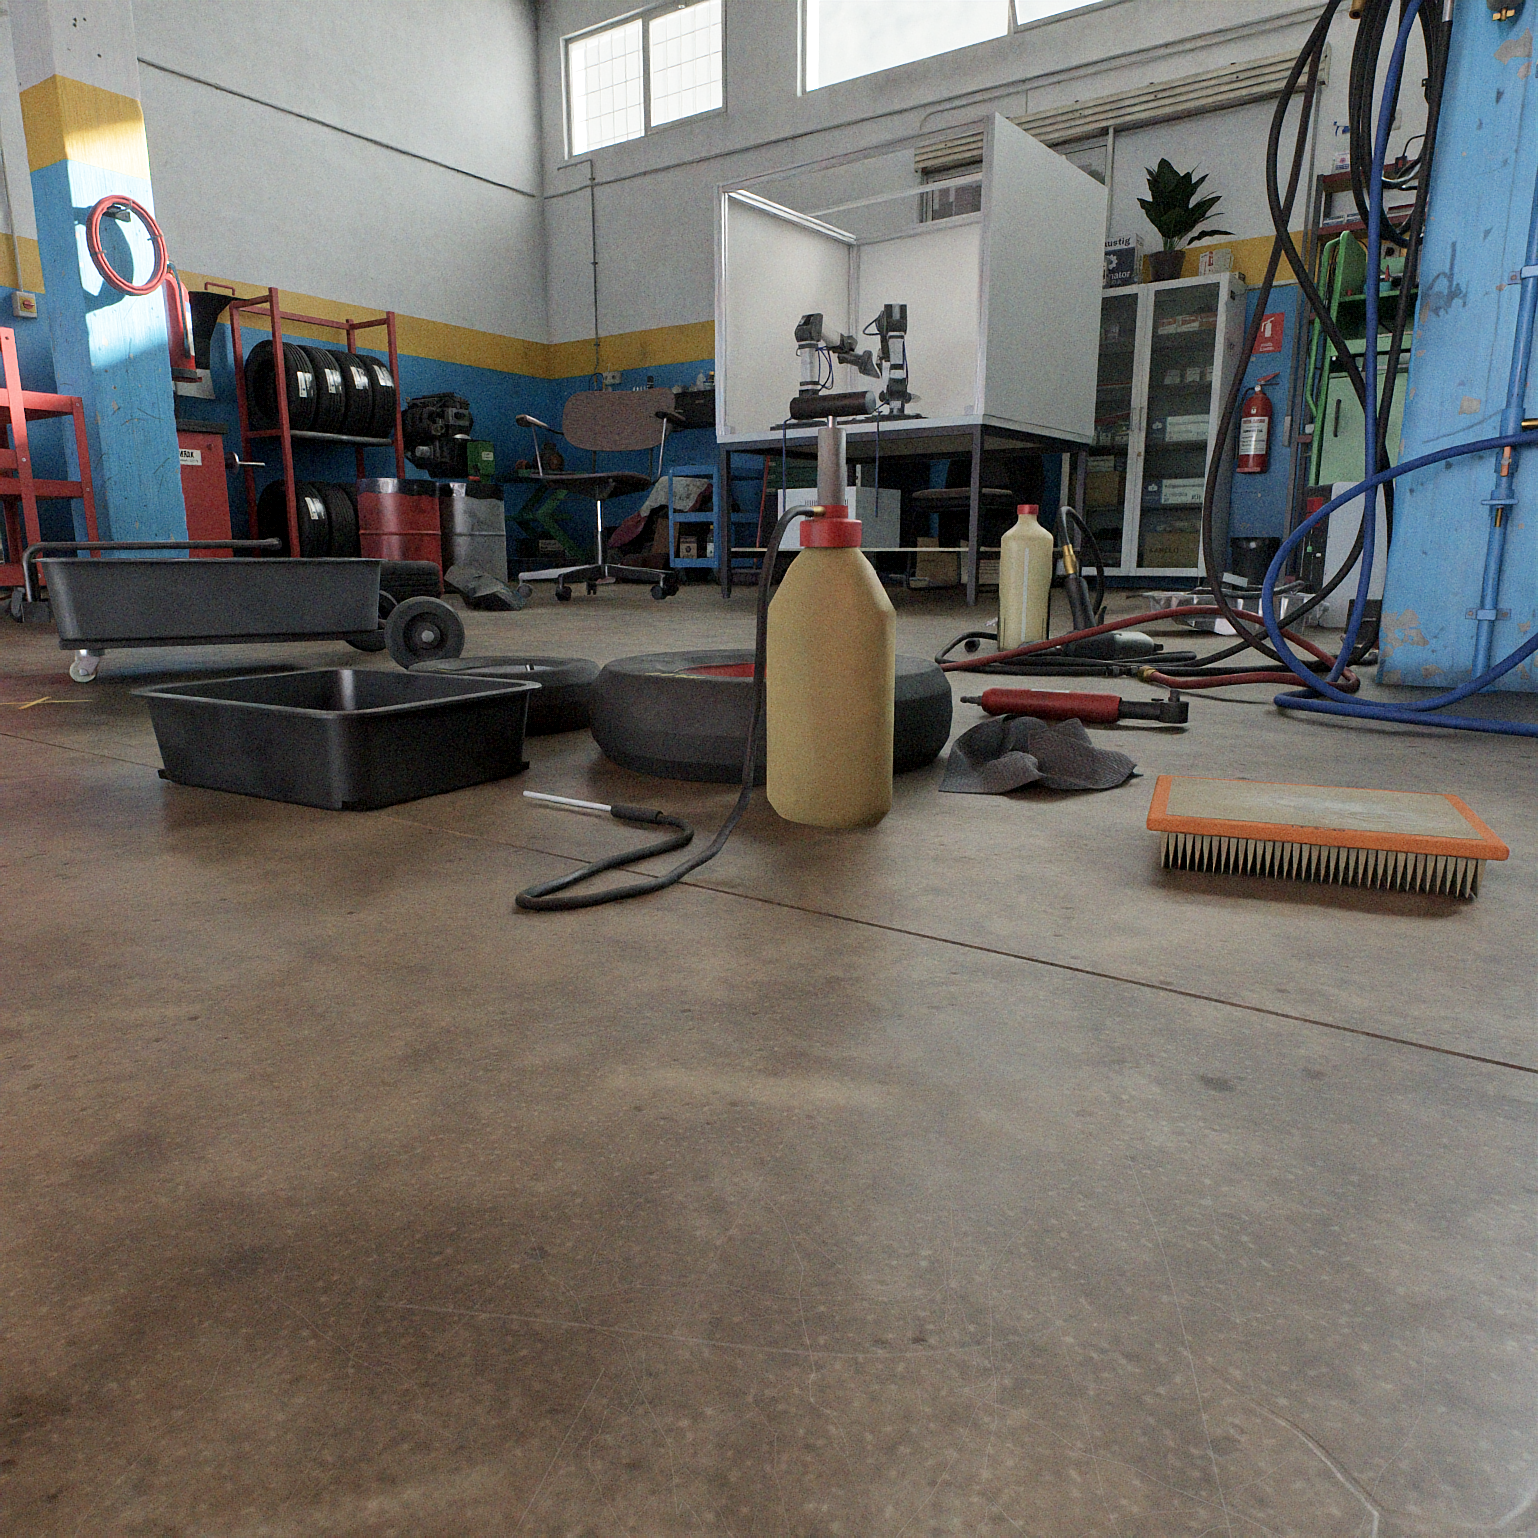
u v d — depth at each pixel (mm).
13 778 1103
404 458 8148
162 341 4384
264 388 7204
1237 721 1466
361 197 7645
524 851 835
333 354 7146
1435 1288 343
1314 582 3282
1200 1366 309
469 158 8316
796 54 7448
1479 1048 506
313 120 7293
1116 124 6260
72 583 1789
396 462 7511
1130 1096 461
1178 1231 370
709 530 7812
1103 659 2151
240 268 7030
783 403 5445
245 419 7058
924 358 5609
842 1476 273
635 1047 506
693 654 1337
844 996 564
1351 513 3163
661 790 1047
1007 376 4408
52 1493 269
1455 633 1807
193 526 6239
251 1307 334
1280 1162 412
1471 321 1731
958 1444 282
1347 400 3968
